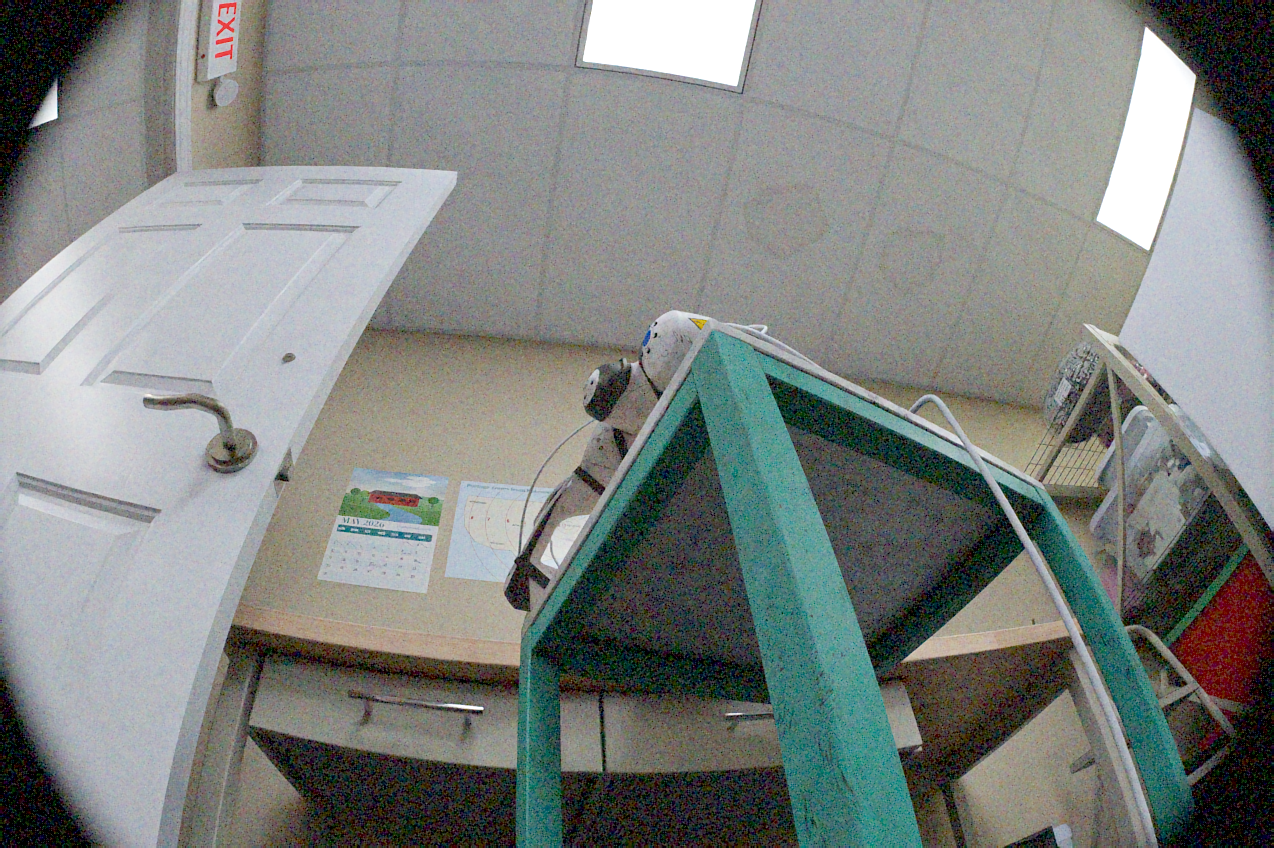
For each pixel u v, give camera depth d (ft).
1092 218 7.136
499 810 2.584
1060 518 1.632
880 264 7.703
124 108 5.049
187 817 2.718
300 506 5.235
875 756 0.612
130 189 5.832
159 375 2.090
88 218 5.880
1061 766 4.055
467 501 5.711
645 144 6.604
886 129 6.504
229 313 2.546
